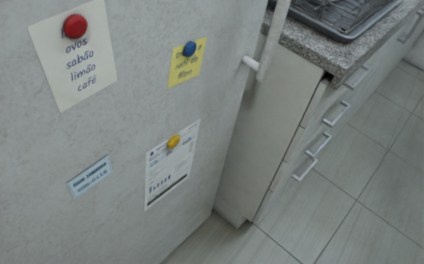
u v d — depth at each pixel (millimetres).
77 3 321
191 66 549
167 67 500
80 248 617
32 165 400
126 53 416
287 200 1483
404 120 1996
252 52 699
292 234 1373
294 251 1323
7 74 306
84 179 499
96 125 451
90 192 535
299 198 1500
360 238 1404
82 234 593
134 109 498
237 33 603
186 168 792
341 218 1459
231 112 805
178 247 1266
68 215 523
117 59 410
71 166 460
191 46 502
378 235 1427
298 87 786
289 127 872
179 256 1243
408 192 1616
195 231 1321
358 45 752
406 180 1668
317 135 1096
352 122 1908
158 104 540
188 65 540
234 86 730
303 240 1361
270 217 1413
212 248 1283
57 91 365
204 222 1353
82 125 430
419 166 1749
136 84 467
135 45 420
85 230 593
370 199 1553
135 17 391
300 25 772
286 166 964
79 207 535
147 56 450
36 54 318
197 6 469
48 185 445
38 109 359
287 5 552
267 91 859
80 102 403
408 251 1393
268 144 961
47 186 444
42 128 379
